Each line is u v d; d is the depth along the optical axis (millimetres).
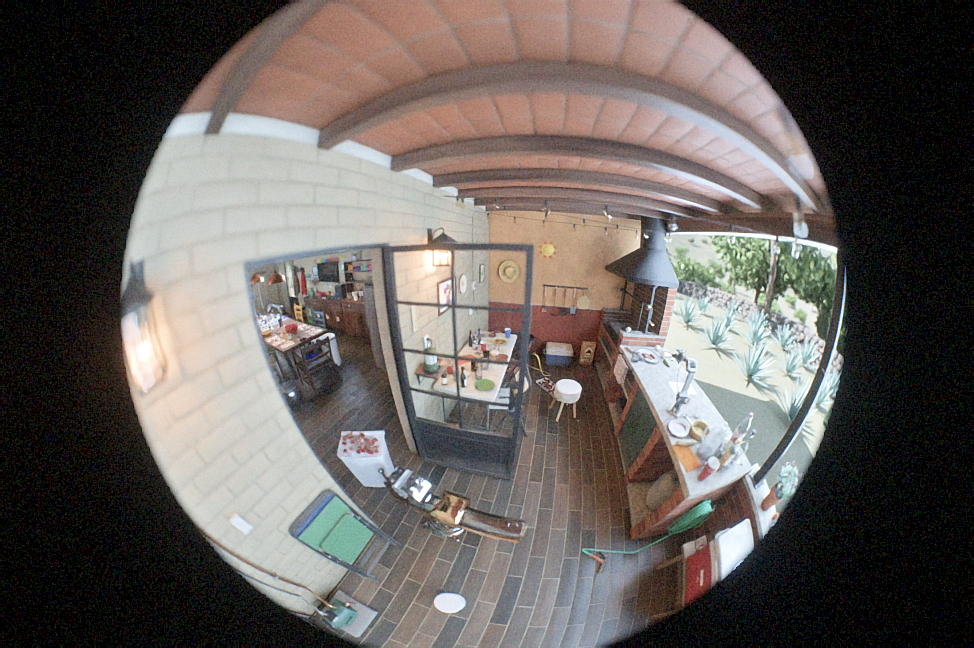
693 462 728
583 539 965
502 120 806
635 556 617
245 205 420
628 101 388
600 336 3519
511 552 955
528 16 182
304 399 2468
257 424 483
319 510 619
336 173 817
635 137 720
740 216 850
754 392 1725
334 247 918
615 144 832
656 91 295
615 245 3217
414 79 459
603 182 1389
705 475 554
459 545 1022
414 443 1908
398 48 284
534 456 1962
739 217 867
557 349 3659
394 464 1790
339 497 766
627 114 553
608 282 3420
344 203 922
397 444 2063
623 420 1957
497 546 1018
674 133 535
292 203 635
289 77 208
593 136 840
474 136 991
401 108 536
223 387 366
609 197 1884
